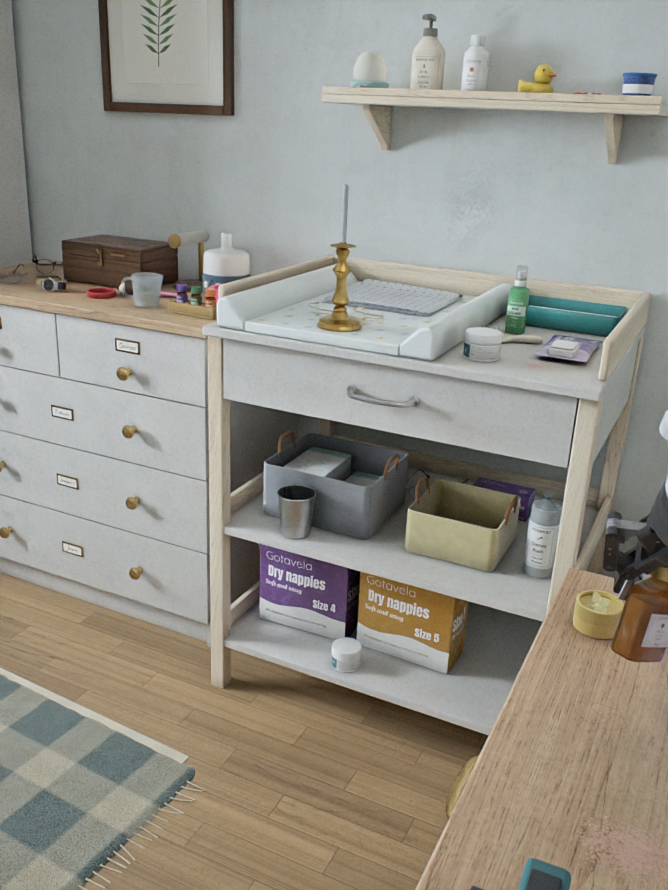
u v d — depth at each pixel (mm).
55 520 2324
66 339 2104
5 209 2550
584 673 943
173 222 2438
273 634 2061
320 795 1768
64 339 2107
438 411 1600
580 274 1989
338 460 2050
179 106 2293
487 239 2059
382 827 1695
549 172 1950
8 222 2570
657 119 1821
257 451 2248
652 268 1917
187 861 1599
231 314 1717
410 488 2096
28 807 1698
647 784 787
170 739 1906
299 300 1908
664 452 2030
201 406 1985
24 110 2547
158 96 2321
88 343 2076
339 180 2179
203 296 2223
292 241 2290
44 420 2224
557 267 2007
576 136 1902
